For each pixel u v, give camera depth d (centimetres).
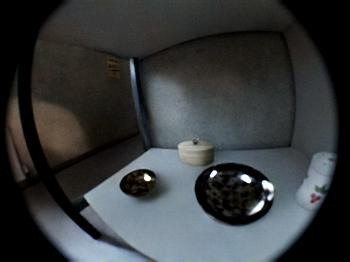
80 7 8.7
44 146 55.6
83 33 18.6
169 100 55.3
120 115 172.9
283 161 23.5
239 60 34.6
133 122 204.6
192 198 23.0
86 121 112.0
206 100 47.0
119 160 98.8
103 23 18.9
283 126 31.7
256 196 13.6
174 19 25.5
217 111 46.0
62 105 78.3
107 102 146.0
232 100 41.5
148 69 55.7
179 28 31.2
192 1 16.7
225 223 9.0
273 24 16.6
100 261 10.6
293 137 28.8
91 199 21.7
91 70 111.6
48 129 61.8
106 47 33.0
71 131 90.6
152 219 17.5
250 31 26.6
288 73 24.3
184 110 53.2
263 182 14.1
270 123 35.0
